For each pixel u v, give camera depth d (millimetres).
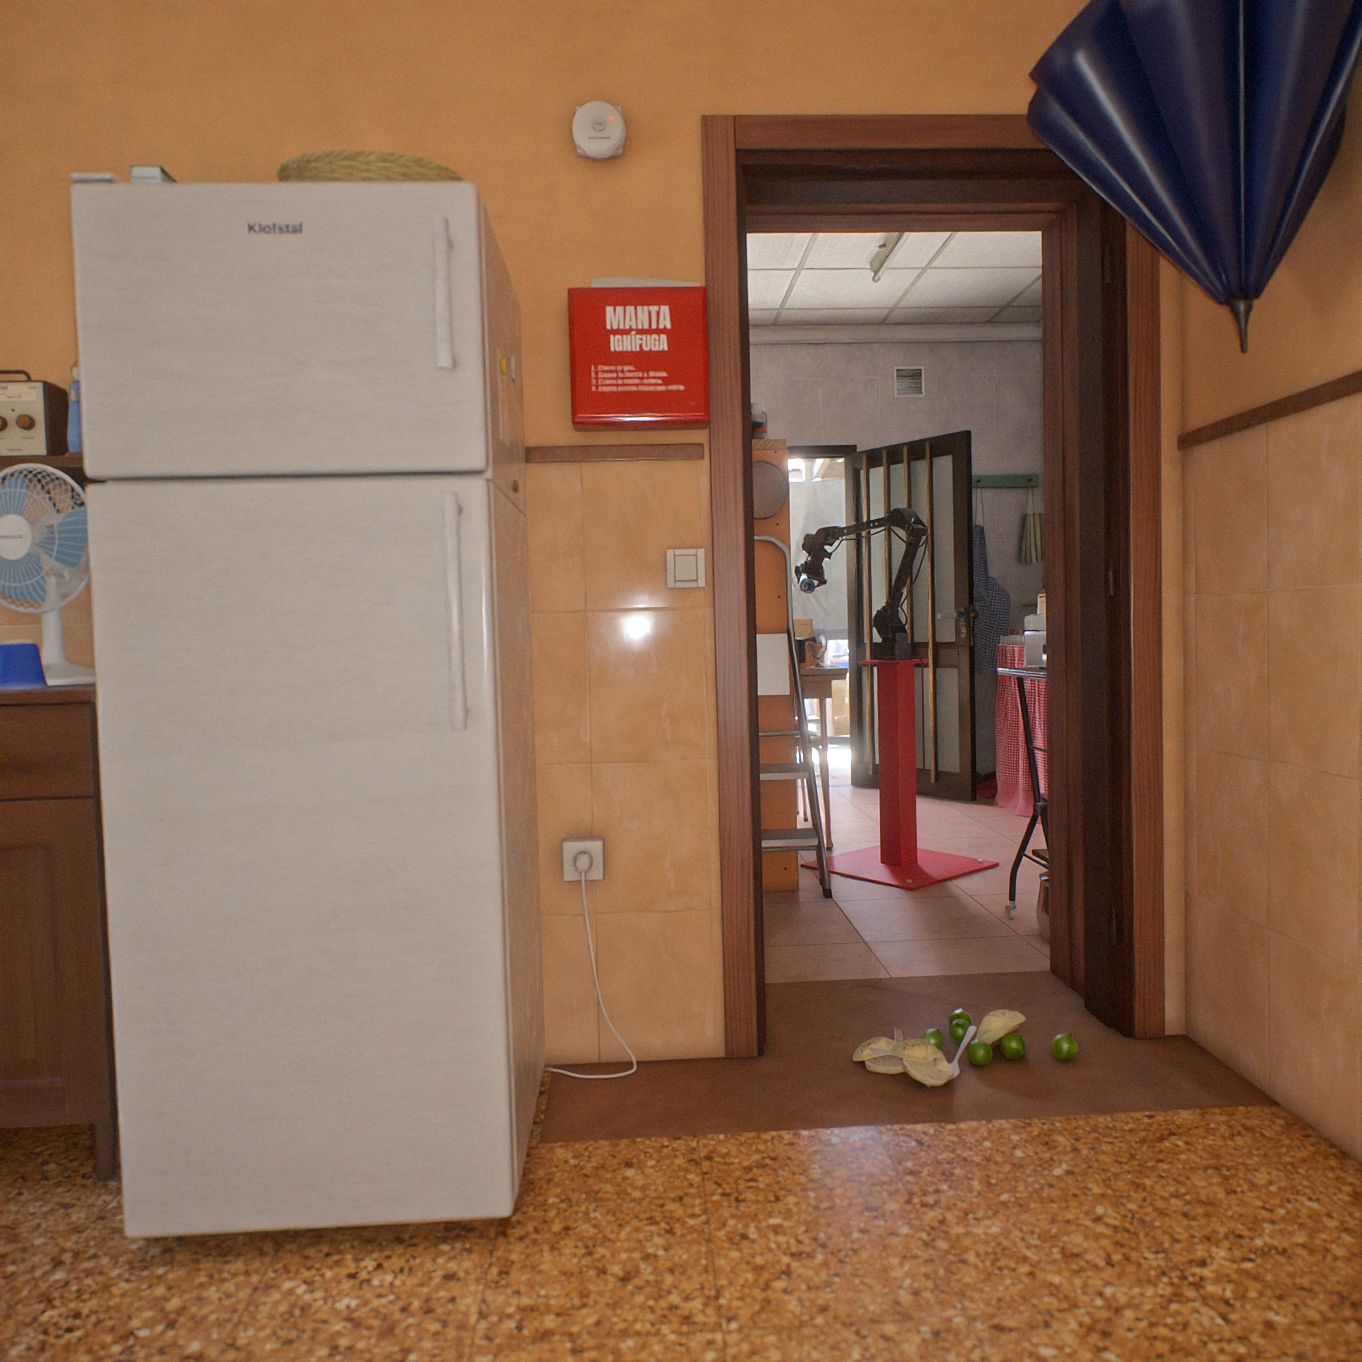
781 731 3609
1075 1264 1487
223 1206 1545
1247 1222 1579
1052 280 2581
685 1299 1433
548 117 2136
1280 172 1572
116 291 1481
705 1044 2236
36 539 1809
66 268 2098
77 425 1975
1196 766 2215
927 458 5323
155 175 1550
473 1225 1627
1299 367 1838
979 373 5864
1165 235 1716
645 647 2193
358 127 2116
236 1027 1535
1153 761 2248
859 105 2169
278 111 2107
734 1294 1441
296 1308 1436
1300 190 1603
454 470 1525
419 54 2117
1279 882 1939
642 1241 1572
